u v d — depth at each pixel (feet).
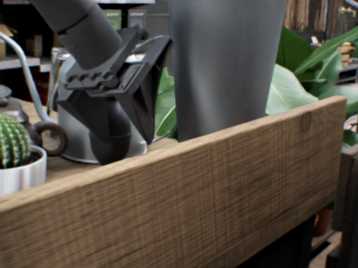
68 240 1.178
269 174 1.886
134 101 1.862
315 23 21.358
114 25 11.210
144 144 2.710
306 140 2.083
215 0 1.946
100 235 1.258
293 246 2.426
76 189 1.169
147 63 1.909
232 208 1.726
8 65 9.198
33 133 2.351
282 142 1.919
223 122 2.105
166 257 1.487
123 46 1.951
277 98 3.699
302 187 2.141
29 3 9.182
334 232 7.108
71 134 2.539
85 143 2.517
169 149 1.455
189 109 2.145
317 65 5.237
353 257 0.790
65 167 2.480
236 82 2.050
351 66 22.043
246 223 1.822
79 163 2.546
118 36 1.971
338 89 4.538
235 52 2.007
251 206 1.826
